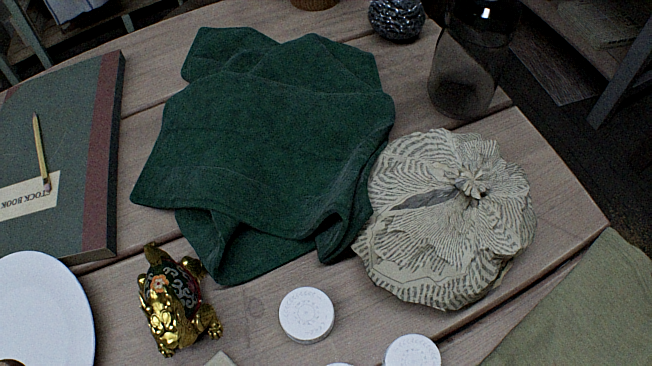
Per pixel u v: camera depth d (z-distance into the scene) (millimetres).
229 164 356
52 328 295
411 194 294
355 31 506
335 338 302
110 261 347
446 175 295
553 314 281
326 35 503
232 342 302
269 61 430
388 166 326
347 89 421
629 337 266
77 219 343
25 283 311
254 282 330
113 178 382
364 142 341
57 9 1472
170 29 533
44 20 1775
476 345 290
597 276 296
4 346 282
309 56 434
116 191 383
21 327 292
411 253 280
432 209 283
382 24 464
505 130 407
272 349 298
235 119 378
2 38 1856
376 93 391
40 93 449
